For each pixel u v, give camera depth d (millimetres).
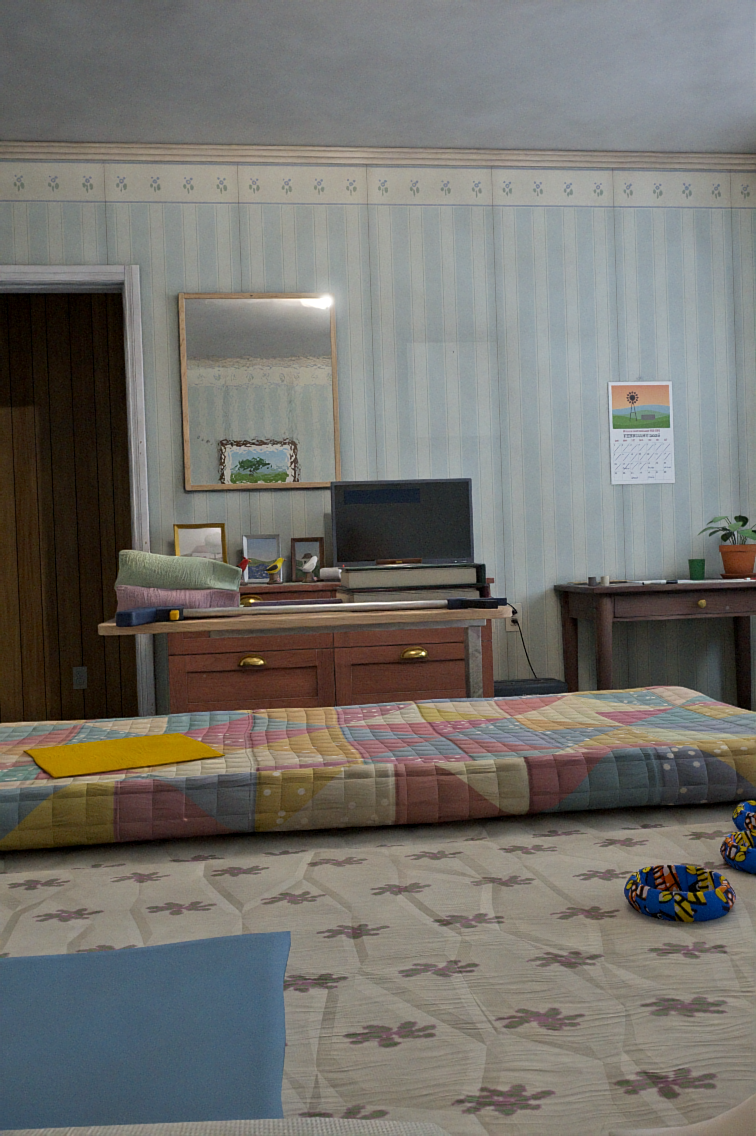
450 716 1685
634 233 4303
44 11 3032
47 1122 507
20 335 5247
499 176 4226
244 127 3889
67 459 5283
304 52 3331
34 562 5267
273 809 1017
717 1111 508
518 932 757
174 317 4062
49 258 3998
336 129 3936
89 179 4014
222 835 1062
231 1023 602
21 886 907
